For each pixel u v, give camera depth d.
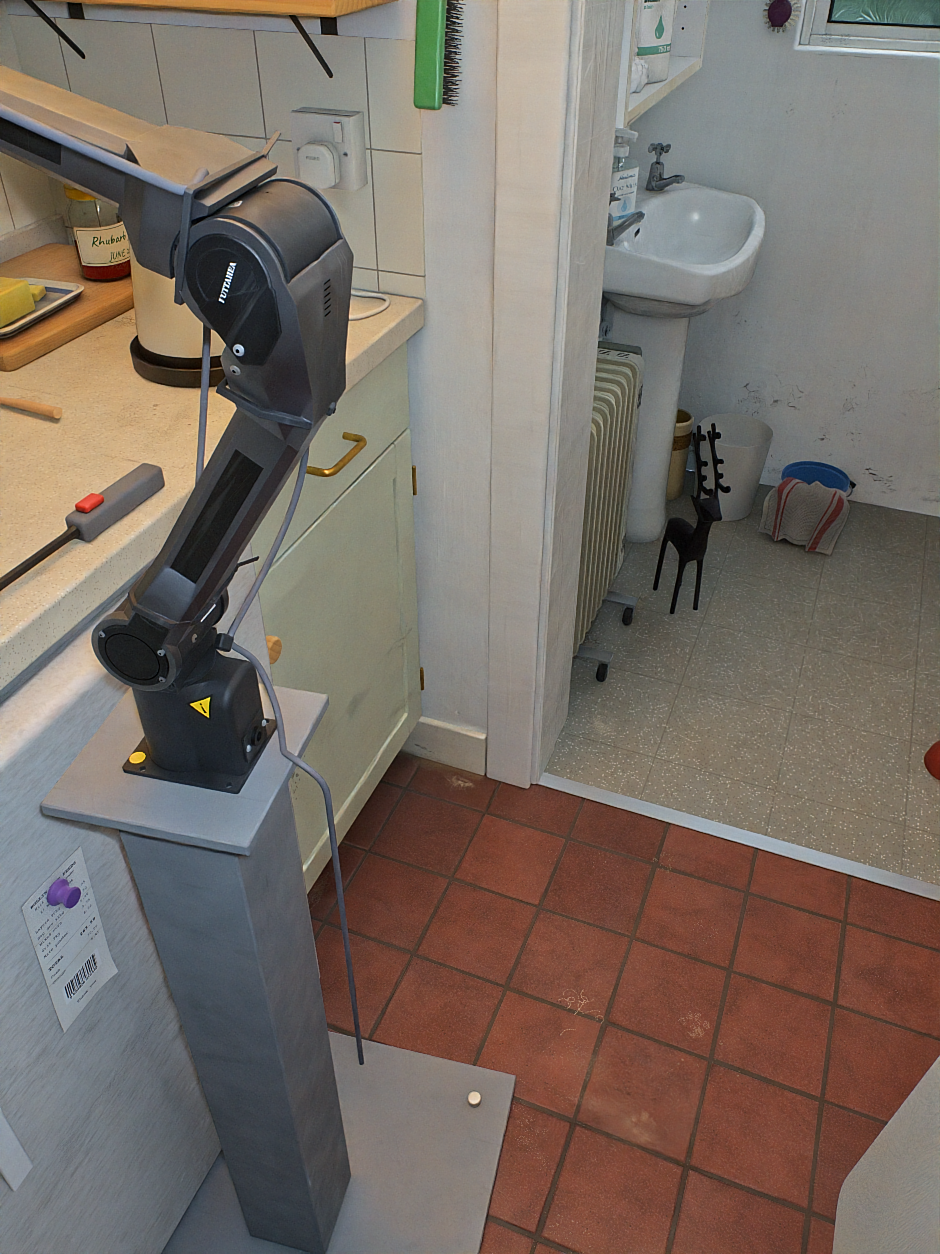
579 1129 1.369
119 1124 1.041
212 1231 1.255
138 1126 1.080
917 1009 1.512
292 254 0.490
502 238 1.273
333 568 1.366
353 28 1.211
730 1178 1.319
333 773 1.531
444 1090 1.398
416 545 1.643
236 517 0.595
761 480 2.760
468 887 1.688
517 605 1.612
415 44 1.122
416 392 1.474
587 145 1.238
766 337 2.533
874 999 1.524
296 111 1.260
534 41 1.128
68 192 1.296
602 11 1.172
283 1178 1.116
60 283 1.314
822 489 2.412
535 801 1.841
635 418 2.012
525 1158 1.339
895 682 2.105
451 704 1.830
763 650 2.188
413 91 1.221
